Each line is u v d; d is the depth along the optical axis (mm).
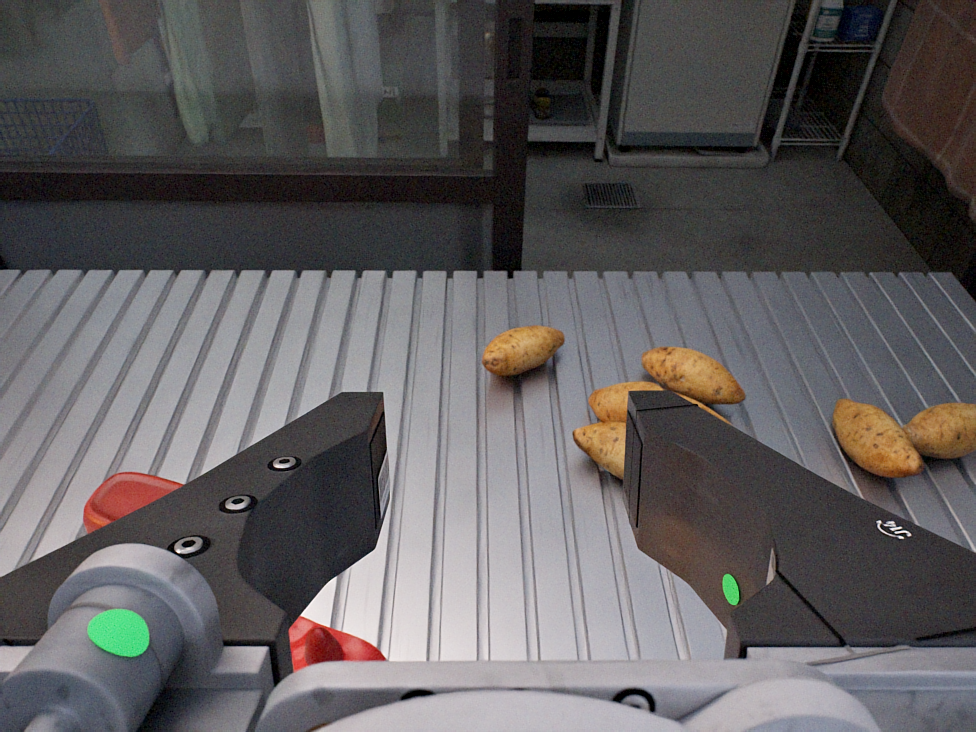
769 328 888
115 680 65
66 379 805
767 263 2456
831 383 817
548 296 930
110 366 822
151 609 73
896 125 2187
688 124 2918
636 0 2614
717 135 2948
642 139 2957
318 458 127
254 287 936
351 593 617
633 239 2555
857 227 2635
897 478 718
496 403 787
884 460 683
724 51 2732
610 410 730
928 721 73
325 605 609
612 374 823
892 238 2583
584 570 637
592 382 815
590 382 827
